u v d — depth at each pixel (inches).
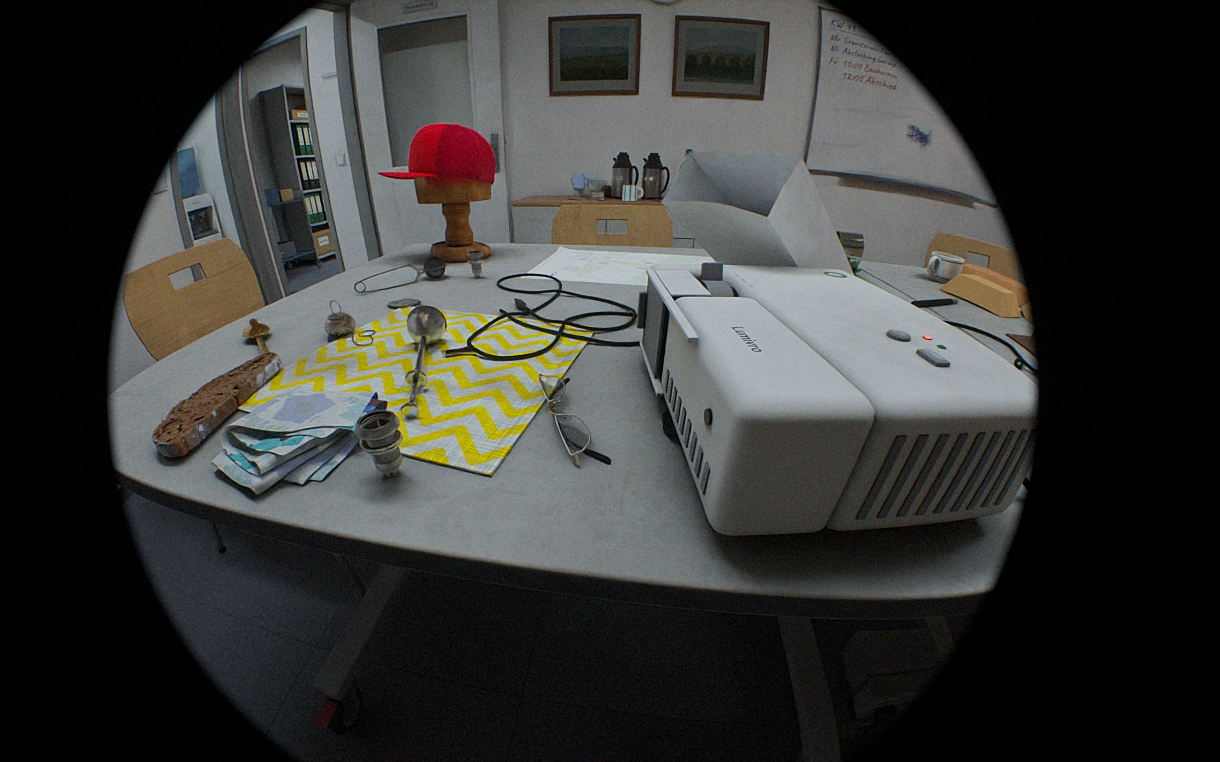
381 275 32.70
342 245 119.71
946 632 26.93
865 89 79.18
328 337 21.13
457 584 39.95
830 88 80.94
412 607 37.54
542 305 24.81
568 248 41.47
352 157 97.80
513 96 93.41
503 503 10.80
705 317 11.18
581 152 97.93
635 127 93.24
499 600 38.49
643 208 50.21
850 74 78.29
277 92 136.01
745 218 16.25
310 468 11.67
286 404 13.15
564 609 37.72
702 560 9.19
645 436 13.38
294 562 41.27
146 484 10.92
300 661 31.99
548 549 9.51
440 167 31.37
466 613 37.22
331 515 10.31
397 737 27.48
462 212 35.36
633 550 9.47
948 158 81.73
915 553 8.94
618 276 31.45
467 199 33.71
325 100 98.52
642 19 81.10
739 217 16.53
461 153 31.35
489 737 27.98
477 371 17.25
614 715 29.49
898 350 9.35
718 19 78.00
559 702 30.41
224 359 18.96
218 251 38.32
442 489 11.25
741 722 28.47
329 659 27.14
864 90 79.36
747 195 19.80
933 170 84.32
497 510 10.58
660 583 8.74
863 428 7.34
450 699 30.37
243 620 34.68
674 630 35.68
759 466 7.81
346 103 91.03
